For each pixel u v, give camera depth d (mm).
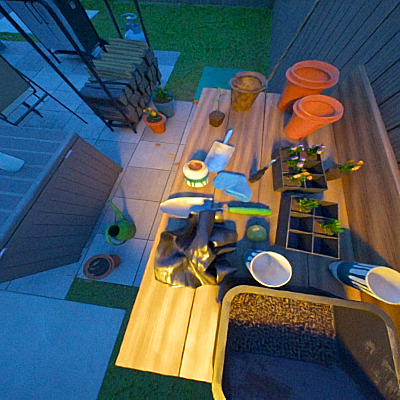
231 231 351
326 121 397
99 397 868
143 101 1568
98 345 959
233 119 538
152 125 1448
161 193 1358
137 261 1143
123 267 1128
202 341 304
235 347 297
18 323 1004
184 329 311
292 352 290
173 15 2679
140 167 1469
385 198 323
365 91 424
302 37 1123
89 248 1181
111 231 1111
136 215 1281
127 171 1449
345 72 616
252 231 350
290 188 386
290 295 251
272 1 2664
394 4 469
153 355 296
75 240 1073
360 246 353
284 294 252
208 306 326
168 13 2709
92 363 926
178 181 444
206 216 327
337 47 699
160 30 2489
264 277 290
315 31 942
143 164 1479
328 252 341
